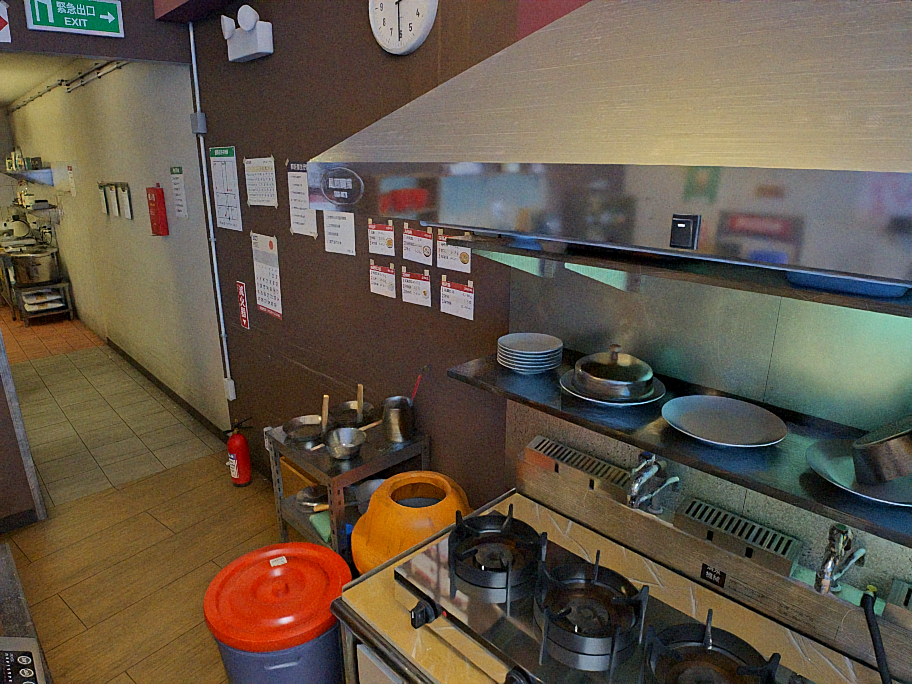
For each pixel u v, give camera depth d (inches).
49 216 245.19
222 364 134.89
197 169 122.29
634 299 54.06
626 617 42.59
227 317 126.64
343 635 51.61
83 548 103.93
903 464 32.19
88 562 100.23
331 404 100.52
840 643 43.96
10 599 49.51
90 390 177.75
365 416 87.32
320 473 72.42
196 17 106.15
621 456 58.83
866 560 43.74
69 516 113.44
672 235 21.51
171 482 126.92
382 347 85.62
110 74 154.47
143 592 93.55
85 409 163.86
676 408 46.78
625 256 43.69
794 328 44.39
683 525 52.05
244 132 103.25
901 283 17.53
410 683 43.27
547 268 60.52
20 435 106.21
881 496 34.58
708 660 39.03
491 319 68.23
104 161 175.14
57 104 209.24
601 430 45.53
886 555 42.61
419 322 78.09
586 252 45.44
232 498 121.32
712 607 49.27
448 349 74.95
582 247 46.13
